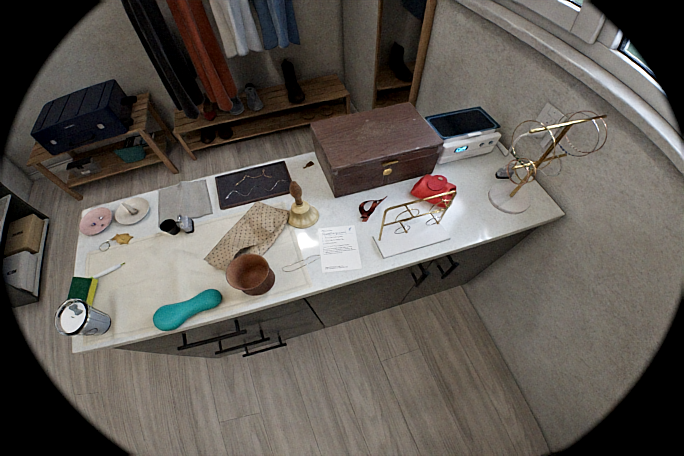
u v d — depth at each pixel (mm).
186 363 1330
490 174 823
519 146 829
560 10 553
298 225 733
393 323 1425
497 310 1239
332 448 1130
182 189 804
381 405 1224
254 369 1318
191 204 787
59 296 1512
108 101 1413
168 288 657
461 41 884
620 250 616
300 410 1219
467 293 1470
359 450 1124
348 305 1013
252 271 661
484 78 858
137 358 1338
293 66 1993
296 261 689
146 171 2028
